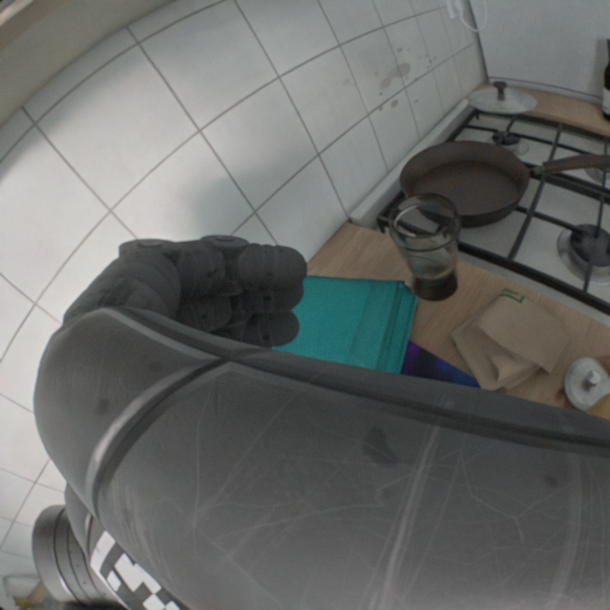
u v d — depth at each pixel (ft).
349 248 1.805
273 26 1.089
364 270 1.663
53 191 0.847
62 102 0.720
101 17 0.484
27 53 0.343
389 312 1.237
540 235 1.447
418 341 1.306
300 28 1.172
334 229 1.917
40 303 0.952
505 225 1.593
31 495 1.070
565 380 0.898
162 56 0.882
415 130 2.068
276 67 1.215
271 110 1.313
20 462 1.004
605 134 1.477
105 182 0.980
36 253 0.881
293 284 0.259
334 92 1.486
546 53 1.685
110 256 1.111
